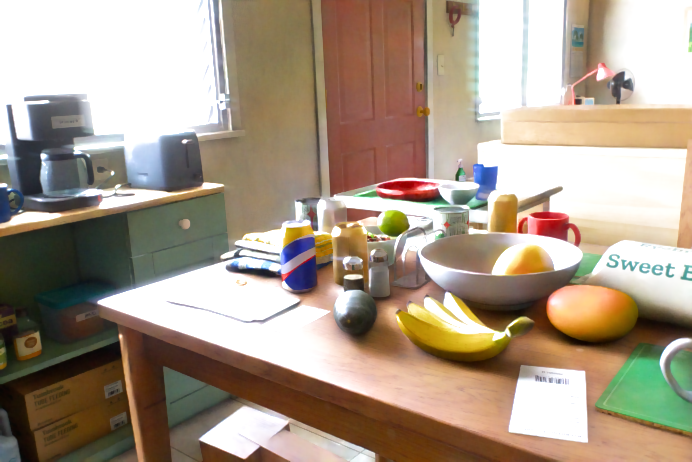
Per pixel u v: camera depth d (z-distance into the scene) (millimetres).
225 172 2616
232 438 332
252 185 2740
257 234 1345
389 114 3470
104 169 2149
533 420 706
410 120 3624
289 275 1157
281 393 948
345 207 1411
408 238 1527
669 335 917
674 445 650
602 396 741
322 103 3004
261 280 1257
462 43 3967
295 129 2905
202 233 2117
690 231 1625
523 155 2093
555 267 1115
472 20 4029
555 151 2018
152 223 1962
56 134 1738
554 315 909
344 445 2020
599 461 628
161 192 2069
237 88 2595
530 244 1068
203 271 1336
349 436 874
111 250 1985
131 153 2132
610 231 1966
